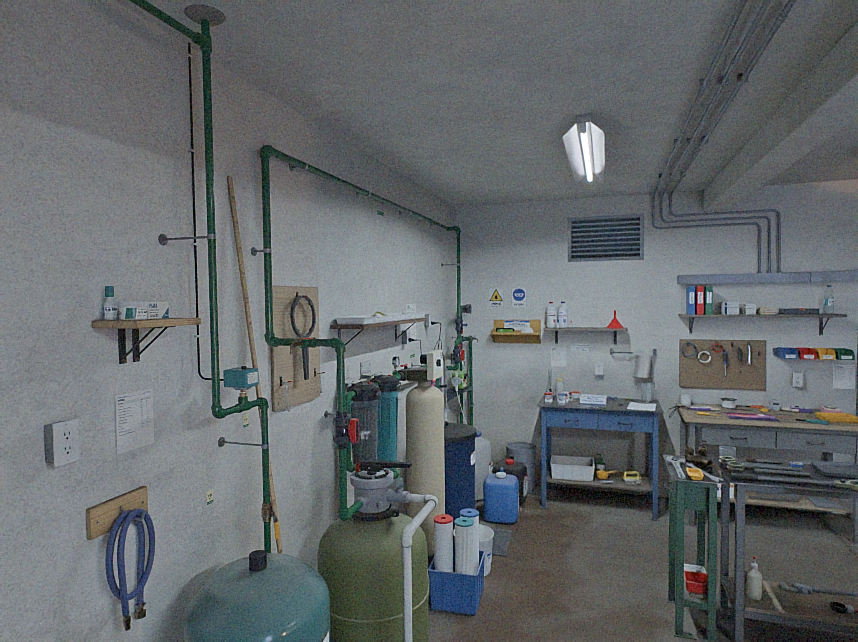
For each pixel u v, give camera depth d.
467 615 3.027
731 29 1.755
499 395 5.202
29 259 1.377
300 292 2.564
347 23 1.758
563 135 2.995
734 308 4.397
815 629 2.864
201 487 1.965
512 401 5.165
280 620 1.567
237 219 2.104
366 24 1.766
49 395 1.427
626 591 3.255
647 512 4.446
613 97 2.435
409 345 4.038
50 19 1.427
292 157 2.378
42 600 1.411
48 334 1.424
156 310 1.668
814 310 4.190
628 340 4.811
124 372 1.649
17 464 1.350
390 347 3.683
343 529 2.363
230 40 1.864
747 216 4.475
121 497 1.616
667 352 4.714
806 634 2.823
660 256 4.697
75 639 1.499
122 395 1.639
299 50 1.944
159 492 1.780
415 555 2.307
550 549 3.811
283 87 2.278
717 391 4.604
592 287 4.887
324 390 2.821
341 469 2.147
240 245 2.101
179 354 1.861
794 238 4.377
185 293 1.887
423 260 4.342
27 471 1.373
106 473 1.591
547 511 4.491
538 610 3.067
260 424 2.091
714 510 2.743
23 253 1.362
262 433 1.987
